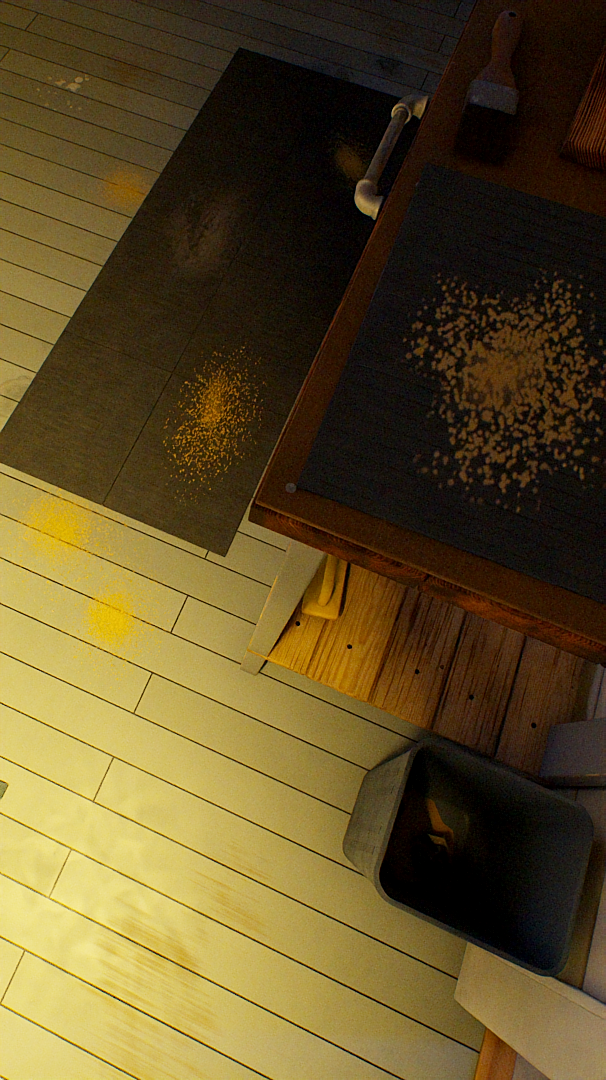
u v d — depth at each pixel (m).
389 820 0.925
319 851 1.237
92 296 1.670
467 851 1.219
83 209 1.777
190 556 1.437
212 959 1.174
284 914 1.200
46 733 1.304
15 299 1.670
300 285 1.692
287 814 1.259
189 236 1.743
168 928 1.190
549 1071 0.849
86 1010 1.144
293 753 1.298
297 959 1.176
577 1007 0.846
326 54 2.006
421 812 1.255
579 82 0.699
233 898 1.208
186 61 1.986
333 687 1.132
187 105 1.921
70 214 1.770
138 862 1.226
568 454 0.538
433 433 0.544
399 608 1.185
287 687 1.342
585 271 0.606
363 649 1.153
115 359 1.606
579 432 0.545
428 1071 1.121
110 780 1.275
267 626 0.962
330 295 1.683
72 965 1.167
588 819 0.929
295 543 0.643
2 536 1.447
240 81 1.952
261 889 1.214
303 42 2.023
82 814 1.253
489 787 1.041
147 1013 1.144
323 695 1.338
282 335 1.637
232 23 2.049
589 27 0.730
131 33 2.026
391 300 0.591
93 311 1.654
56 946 1.177
